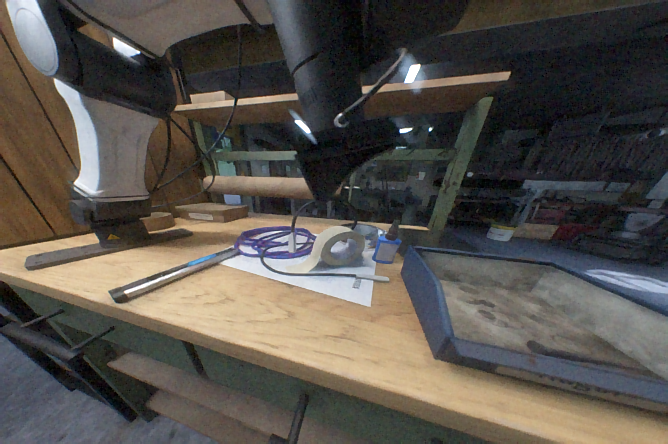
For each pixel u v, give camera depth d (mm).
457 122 2850
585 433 90
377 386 109
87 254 261
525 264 197
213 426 457
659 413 98
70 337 348
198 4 127
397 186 4316
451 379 113
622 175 2265
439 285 138
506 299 192
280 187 472
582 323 159
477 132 385
